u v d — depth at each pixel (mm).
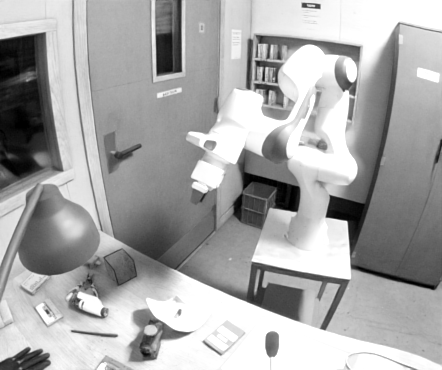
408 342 1256
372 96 1814
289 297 1358
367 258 1811
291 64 776
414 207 1512
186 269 1971
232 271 1961
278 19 1949
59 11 803
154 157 1483
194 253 2125
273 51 1983
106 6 969
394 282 1747
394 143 1466
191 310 795
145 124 1363
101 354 633
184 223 1910
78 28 888
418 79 1252
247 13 1969
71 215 347
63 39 861
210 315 789
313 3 1760
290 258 1030
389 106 1587
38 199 314
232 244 2227
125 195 1356
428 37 1125
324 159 931
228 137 645
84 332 684
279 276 1910
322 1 1725
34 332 649
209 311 781
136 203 1441
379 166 1583
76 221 348
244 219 2463
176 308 788
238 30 1915
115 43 1072
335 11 1710
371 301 1624
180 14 1371
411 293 1613
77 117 1017
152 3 1165
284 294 1378
